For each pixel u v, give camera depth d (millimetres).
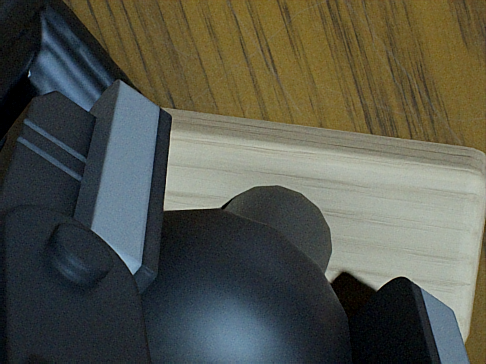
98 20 320
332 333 123
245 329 117
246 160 166
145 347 91
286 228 155
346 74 318
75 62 312
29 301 85
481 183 161
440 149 170
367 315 146
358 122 324
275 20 313
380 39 312
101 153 116
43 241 93
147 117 128
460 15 306
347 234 166
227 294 118
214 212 129
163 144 125
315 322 121
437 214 162
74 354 84
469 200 161
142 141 122
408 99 319
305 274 125
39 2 306
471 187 161
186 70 324
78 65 312
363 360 140
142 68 325
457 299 165
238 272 119
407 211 163
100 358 86
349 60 316
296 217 159
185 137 168
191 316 117
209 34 318
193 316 117
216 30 317
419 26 309
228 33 317
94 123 129
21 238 91
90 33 319
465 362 133
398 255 165
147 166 118
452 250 163
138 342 91
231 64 321
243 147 167
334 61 317
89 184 113
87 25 321
